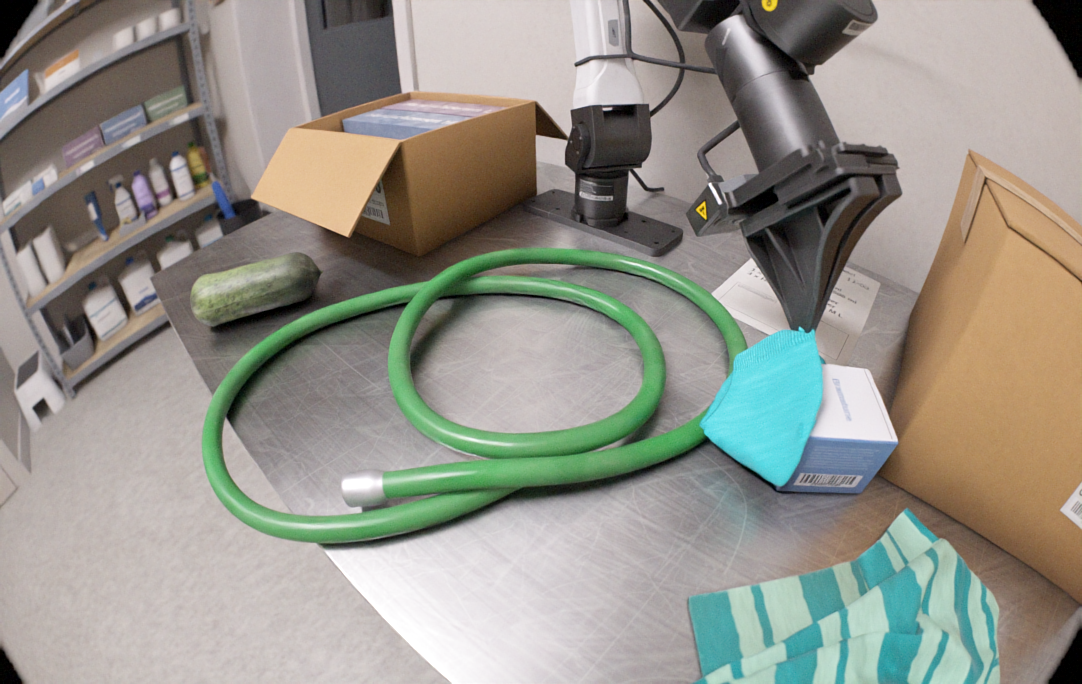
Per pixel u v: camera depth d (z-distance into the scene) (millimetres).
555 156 753
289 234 584
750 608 219
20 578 767
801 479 266
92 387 1564
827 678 173
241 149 1753
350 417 336
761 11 198
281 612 963
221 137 1890
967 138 333
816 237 245
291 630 930
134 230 1585
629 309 401
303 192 479
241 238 590
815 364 264
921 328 326
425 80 842
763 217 262
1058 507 158
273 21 1317
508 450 275
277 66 1436
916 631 173
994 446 199
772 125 231
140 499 1166
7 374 1263
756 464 267
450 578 244
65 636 703
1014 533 196
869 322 415
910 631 175
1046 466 166
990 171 225
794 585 226
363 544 258
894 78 362
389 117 568
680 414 334
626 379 362
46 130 1126
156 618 875
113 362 1697
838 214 210
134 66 1395
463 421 333
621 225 543
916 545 228
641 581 240
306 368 378
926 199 410
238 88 1477
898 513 253
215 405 321
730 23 230
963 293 215
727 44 237
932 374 231
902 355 375
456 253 518
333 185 455
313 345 401
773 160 237
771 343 296
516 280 441
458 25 714
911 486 259
